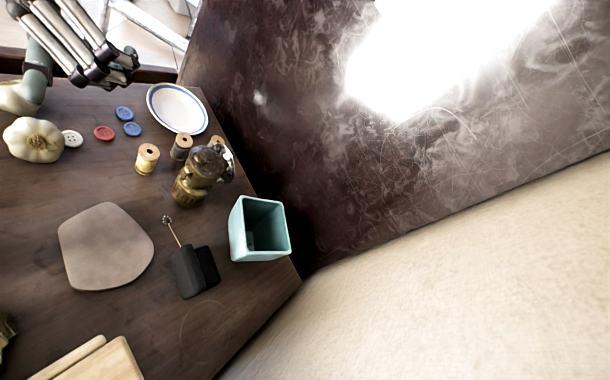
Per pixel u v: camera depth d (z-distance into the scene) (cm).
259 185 55.9
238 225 35.3
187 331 31.9
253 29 44.8
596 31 21.7
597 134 23.3
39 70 21.7
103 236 28.5
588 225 17.4
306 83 41.1
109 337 26.7
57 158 28.9
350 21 34.2
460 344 14.9
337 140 40.5
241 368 31.7
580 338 11.3
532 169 26.8
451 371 13.7
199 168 32.4
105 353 15.5
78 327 25.4
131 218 31.4
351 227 43.5
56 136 28.1
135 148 37.1
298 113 43.8
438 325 17.4
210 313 34.7
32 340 23.1
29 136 26.5
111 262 28.0
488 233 24.7
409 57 31.0
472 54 27.2
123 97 39.2
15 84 27.4
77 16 20.8
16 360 22.0
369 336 21.2
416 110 32.2
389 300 24.6
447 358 14.6
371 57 33.8
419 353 16.2
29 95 20.4
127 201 33.4
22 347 22.5
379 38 32.5
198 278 29.1
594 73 22.4
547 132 25.3
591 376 9.8
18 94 27.0
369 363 18.2
